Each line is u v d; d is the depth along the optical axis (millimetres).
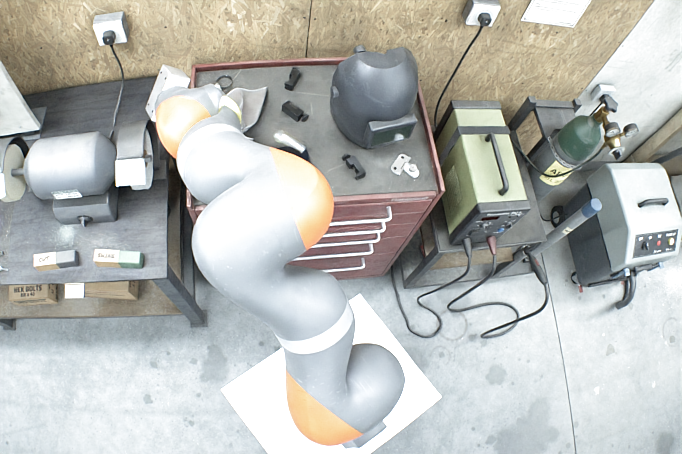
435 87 1712
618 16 1368
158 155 1214
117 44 1270
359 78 1118
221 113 887
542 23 1410
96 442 1738
